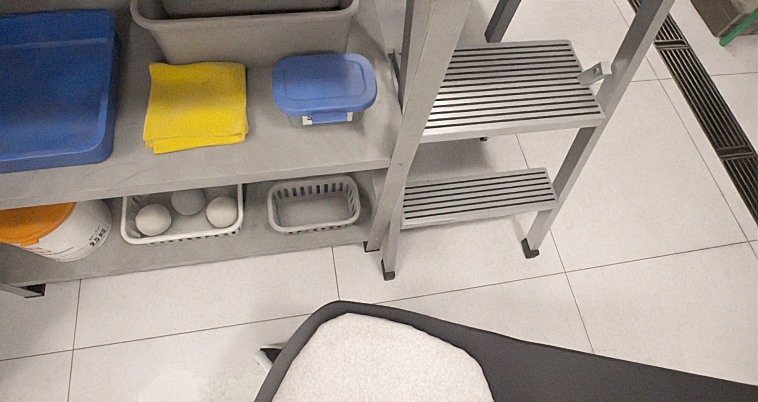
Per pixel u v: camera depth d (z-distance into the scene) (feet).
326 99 1.916
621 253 3.808
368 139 2.120
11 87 2.021
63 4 2.292
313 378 1.737
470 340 1.823
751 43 5.257
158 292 3.250
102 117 1.816
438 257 3.613
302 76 1.963
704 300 3.696
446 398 1.749
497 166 4.066
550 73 2.615
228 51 2.065
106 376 2.966
